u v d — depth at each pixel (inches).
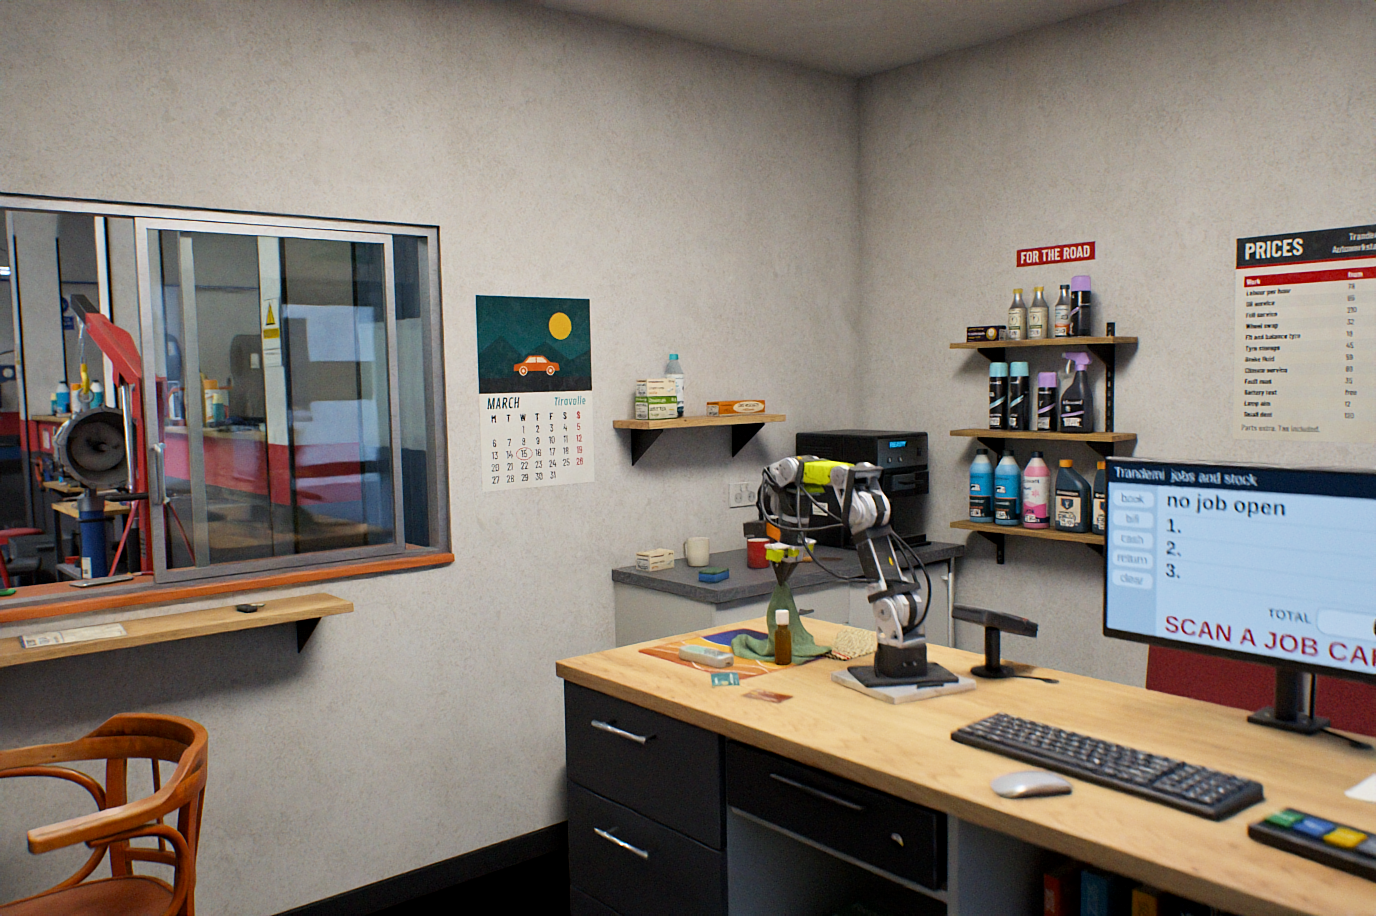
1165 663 138.50
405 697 130.45
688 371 155.47
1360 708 121.69
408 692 130.66
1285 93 126.89
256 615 111.85
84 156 106.35
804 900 84.85
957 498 165.34
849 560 151.44
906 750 69.51
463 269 132.50
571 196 141.70
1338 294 124.01
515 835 141.08
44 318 340.43
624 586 147.24
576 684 91.83
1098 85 144.06
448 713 134.16
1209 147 133.80
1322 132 124.22
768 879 82.24
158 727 99.55
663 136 150.63
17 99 102.62
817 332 171.55
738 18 143.74
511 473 138.00
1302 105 125.61
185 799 88.91
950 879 64.44
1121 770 63.13
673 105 151.46
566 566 144.01
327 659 124.17
